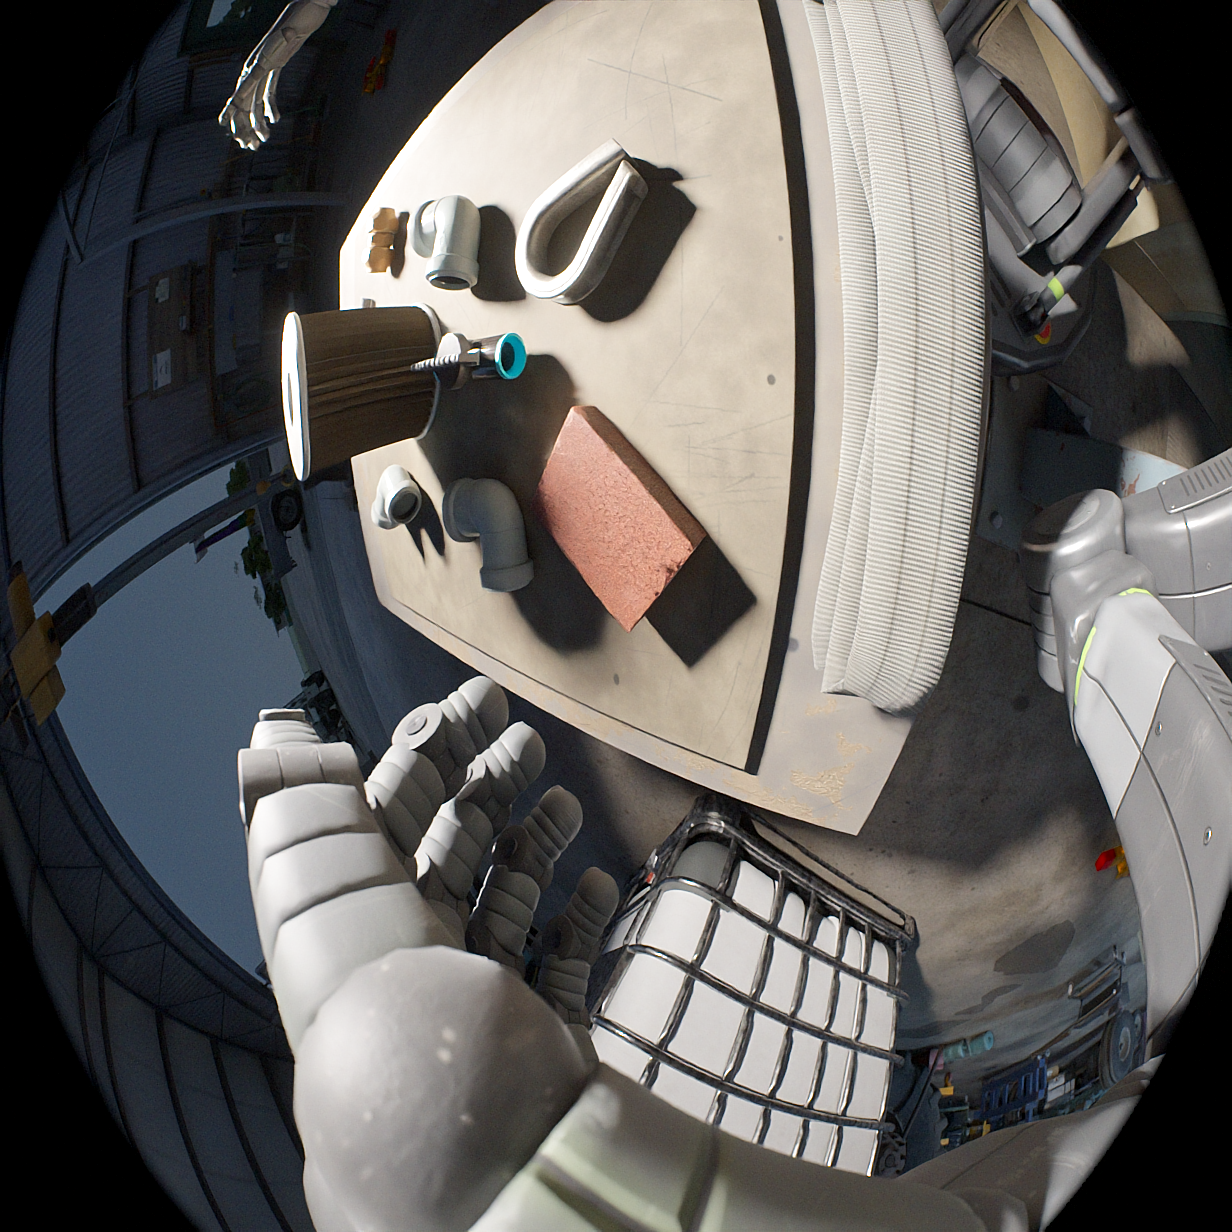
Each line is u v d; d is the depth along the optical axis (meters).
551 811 0.089
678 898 0.852
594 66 0.102
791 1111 0.364
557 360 0.209
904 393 0.086
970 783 0.581
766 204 0.112
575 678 0.307
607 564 0.214
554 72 0.111
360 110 0.755
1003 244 0.134
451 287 0.212
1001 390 0.321
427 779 0.058
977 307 0.054
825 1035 0.511
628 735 0.309
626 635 0.259
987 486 0.406
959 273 0.054
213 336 1.154
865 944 0.734
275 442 2.300
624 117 0.117
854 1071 0.418
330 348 0.169
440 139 0.168
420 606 0.447
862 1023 0.539
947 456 0.083
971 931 0.629
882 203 0.060
